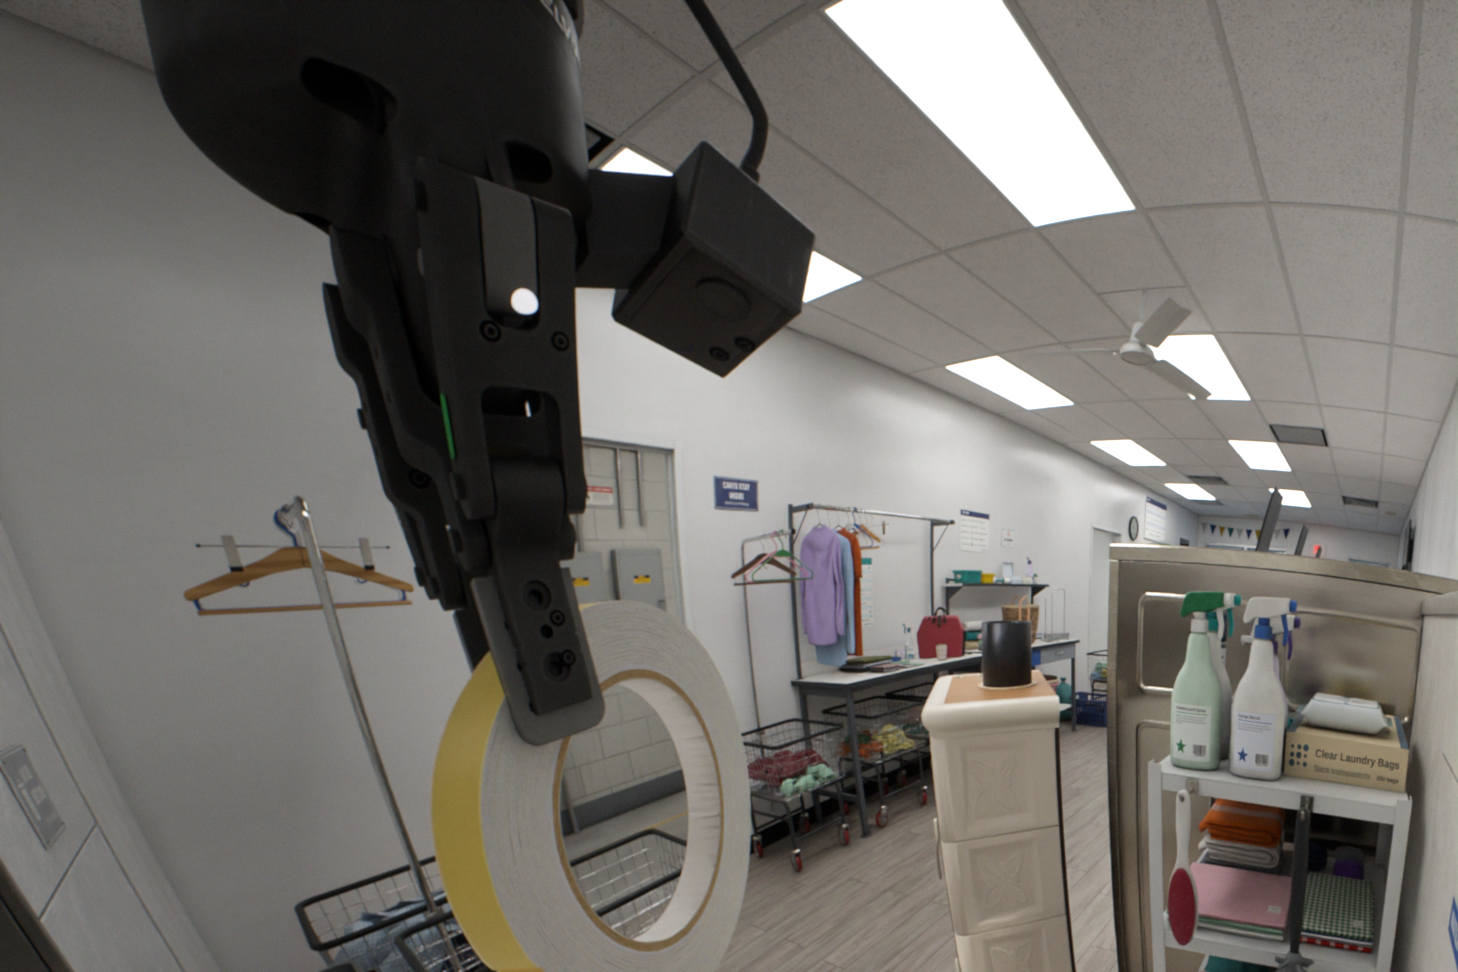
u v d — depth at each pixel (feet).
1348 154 4.559
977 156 3.952
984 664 4.070
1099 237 5.992
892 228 4.671
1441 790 2.690
